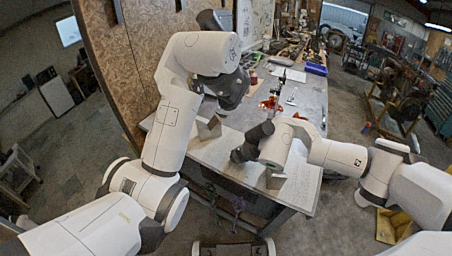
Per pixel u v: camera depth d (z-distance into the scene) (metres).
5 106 1.373
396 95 1.604
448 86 1.172
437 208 0.062
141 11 0.537
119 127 2.115
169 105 0.217
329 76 3.361
